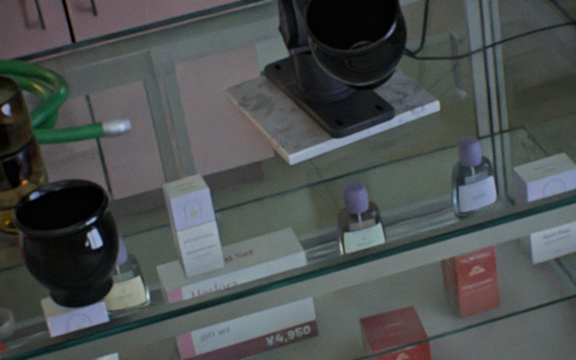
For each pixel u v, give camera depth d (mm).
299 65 1733
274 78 1802
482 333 2032
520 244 1837
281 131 1720
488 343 2013
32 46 3054
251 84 1818
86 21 3059
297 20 1664
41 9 2984
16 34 3033
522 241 1827
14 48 3046
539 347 1992
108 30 3081
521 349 1994
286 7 1671
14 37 3035
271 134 1718
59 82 1861
